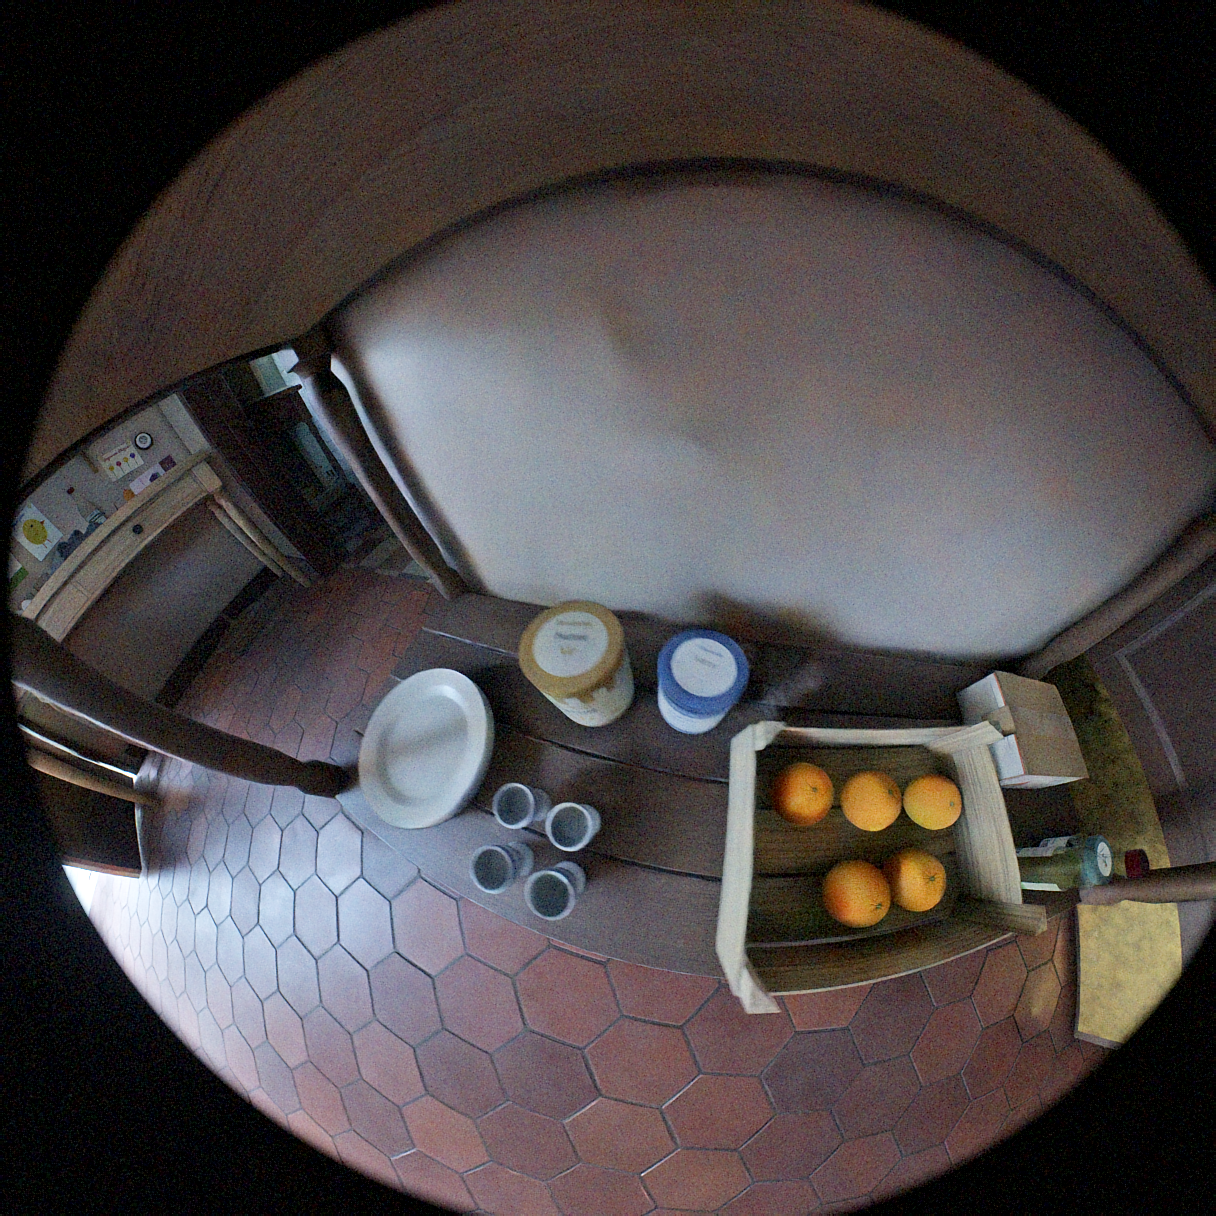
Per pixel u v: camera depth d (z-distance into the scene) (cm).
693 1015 17.9
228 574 61.8
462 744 31.5
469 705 34.4
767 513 30.4
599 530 38.2
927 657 43.9
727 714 37.0
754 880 22.5
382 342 18.5
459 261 13.0
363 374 21.5
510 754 33.2
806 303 13.7
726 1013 17.7
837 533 29.8
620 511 34.9
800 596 39.8
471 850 24.4
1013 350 9.1
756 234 10.6
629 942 18.8
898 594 34.2
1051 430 11.3
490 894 21.2
